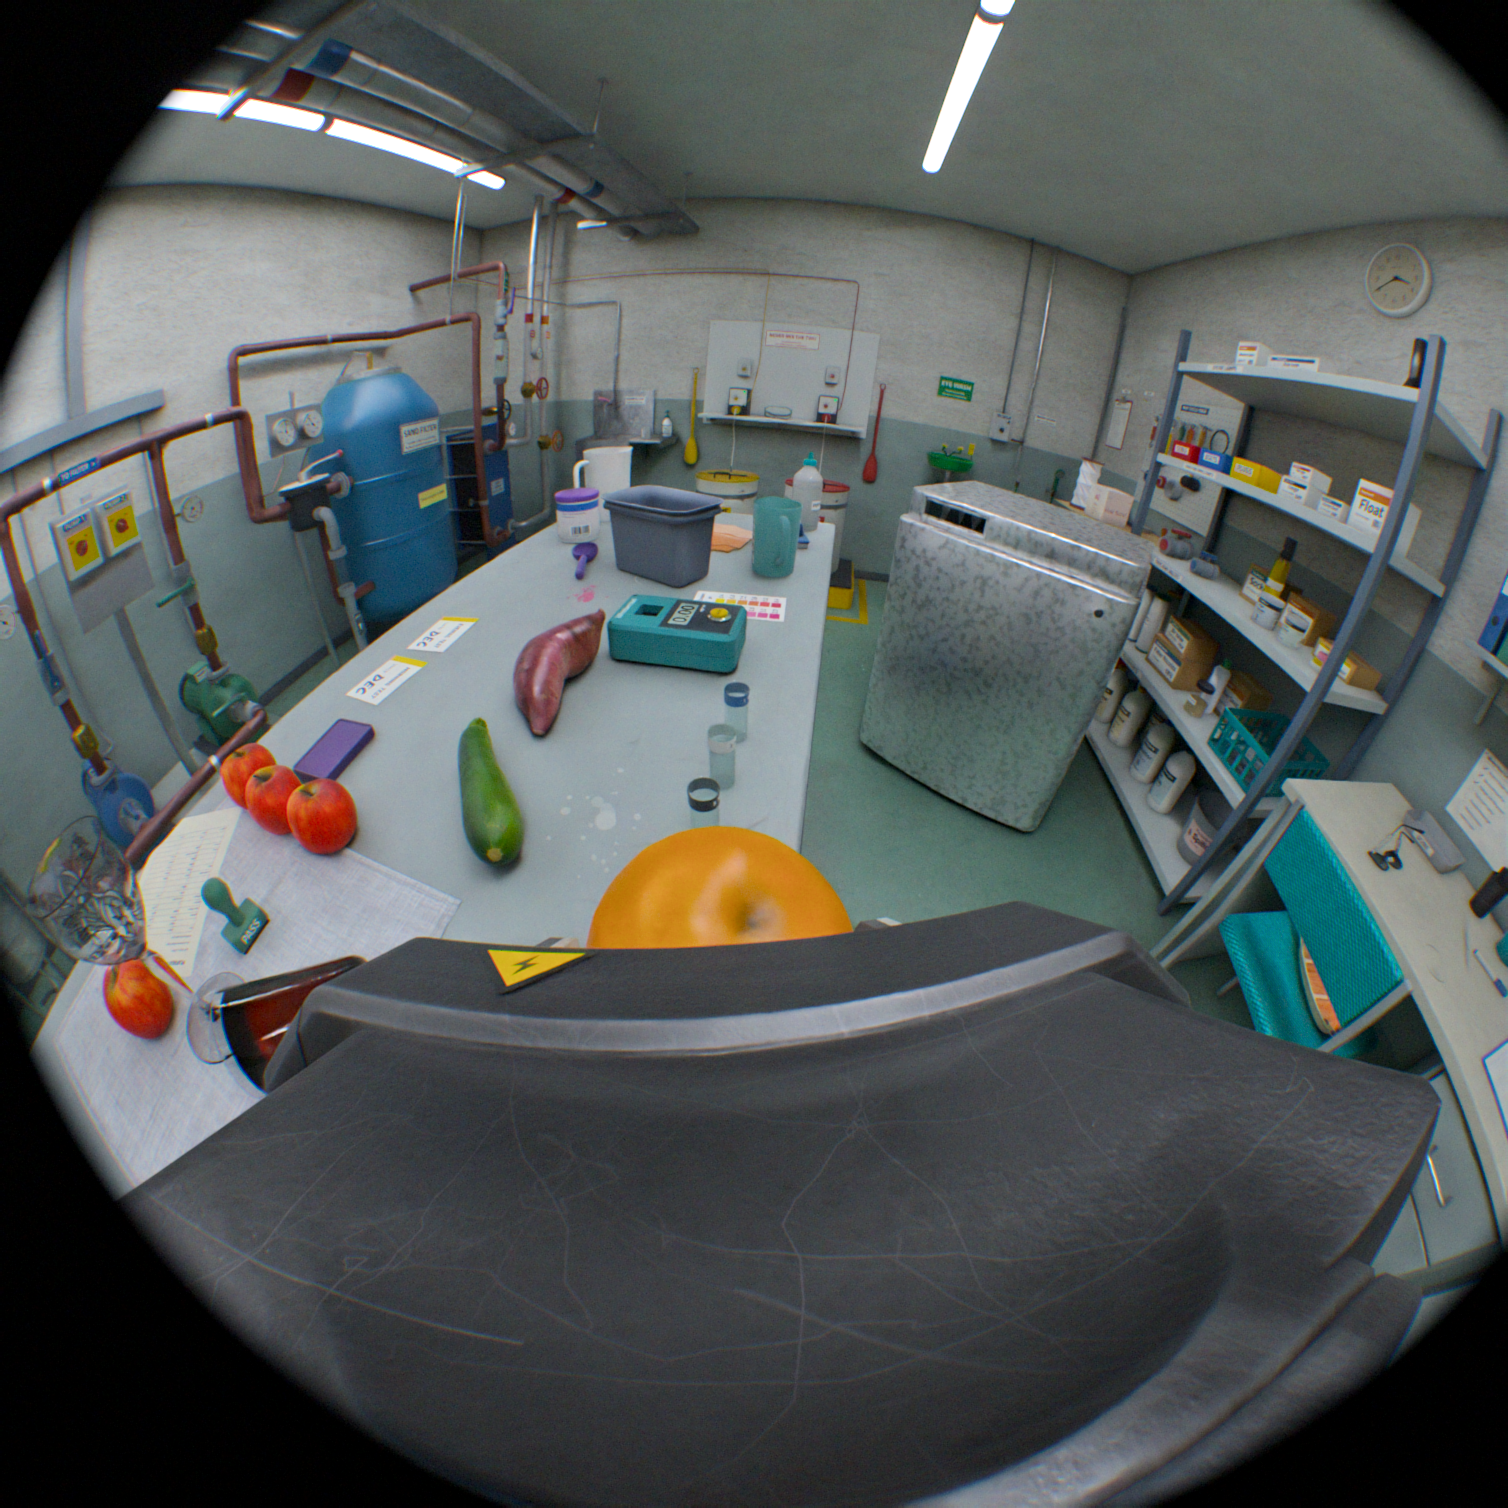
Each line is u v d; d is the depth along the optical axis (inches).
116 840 17.29
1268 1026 23.46
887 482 121.33
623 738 19.65
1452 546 24.59
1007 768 59.55
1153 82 21.73
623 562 33.69
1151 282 78.51
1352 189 19.16
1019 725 56.39
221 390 33.76
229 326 29.77
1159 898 54.87
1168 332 76.21
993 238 85.94
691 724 21.03
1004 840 62.64
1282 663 39.14
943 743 63.75
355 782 14.46
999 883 56.55
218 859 9.12
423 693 19.78
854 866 57.04
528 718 19.70
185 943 6.15
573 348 102.40
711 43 27.74
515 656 23.53
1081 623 47.87
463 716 19.02
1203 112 22.69
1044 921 2.27
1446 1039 10.20
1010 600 51.30
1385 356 28.94
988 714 58.16
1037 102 33.61
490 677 21.70
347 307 53.86
